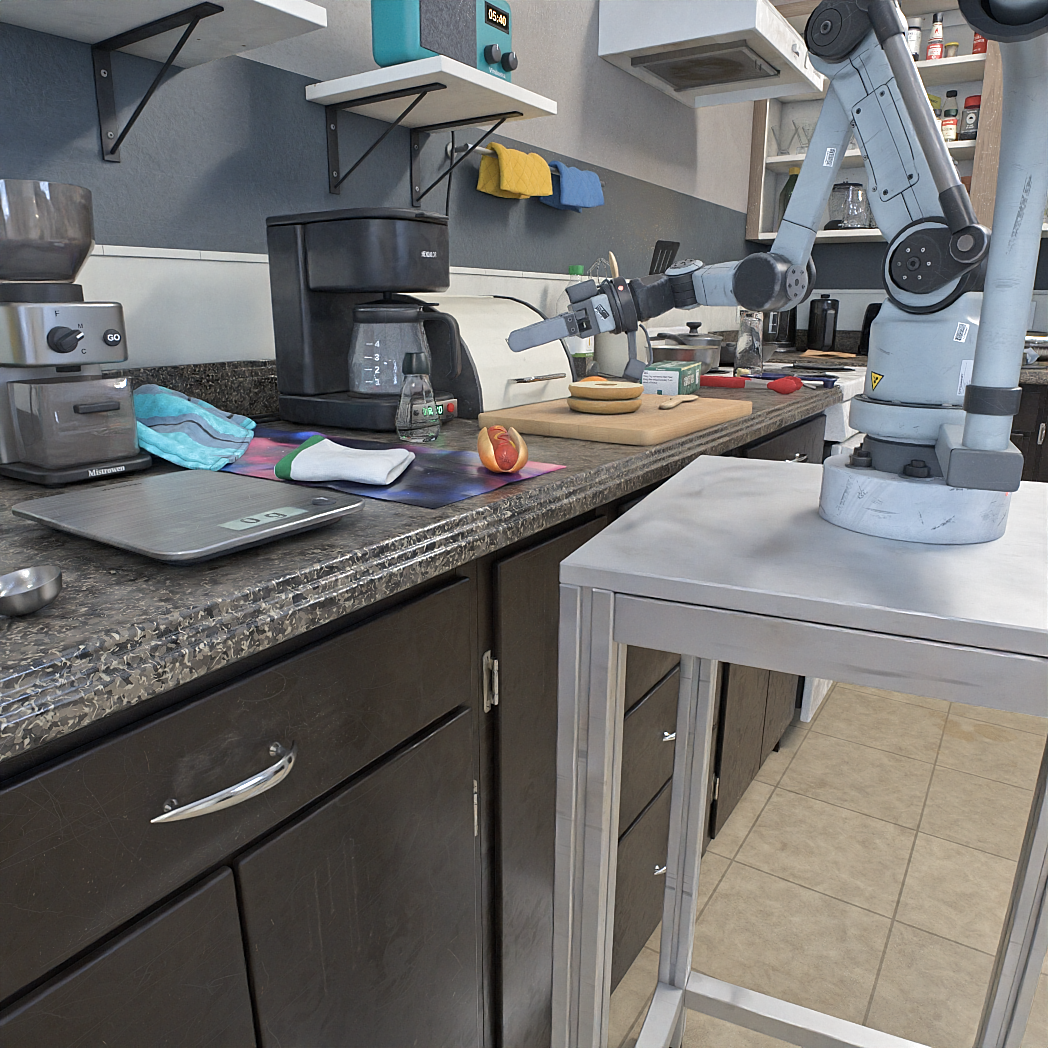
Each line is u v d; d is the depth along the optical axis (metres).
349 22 1.216
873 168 0.605
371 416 0.996
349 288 0.969
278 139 1.144
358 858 0.595
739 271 0.712
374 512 0.621
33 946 0.388
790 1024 1.041
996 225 0.442
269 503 0.574
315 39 1.168
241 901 0.506
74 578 0.467
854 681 0.478
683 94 2.231
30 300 0.697
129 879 0.430
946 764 1.893
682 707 0.990
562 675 0.564
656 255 1.705
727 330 2.838
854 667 0.476
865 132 0.605
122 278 0.983
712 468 0.860
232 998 0.507
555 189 1.730
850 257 2.948
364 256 0.946
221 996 0.499
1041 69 0.350
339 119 1.232
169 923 0.456
